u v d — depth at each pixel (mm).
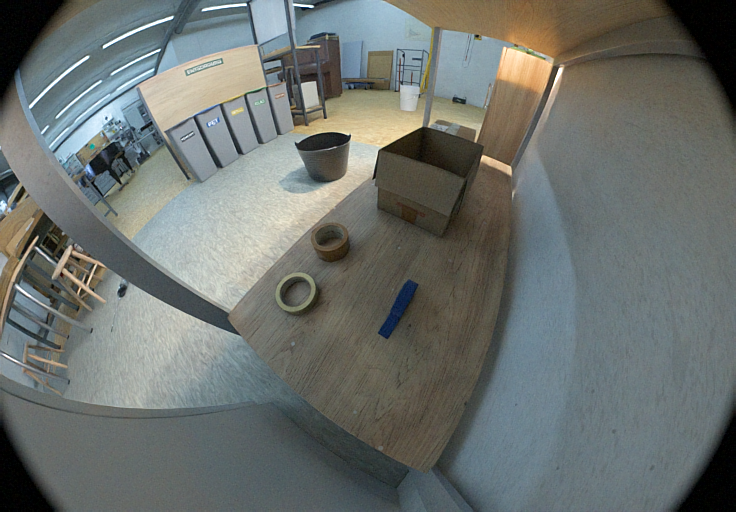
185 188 1255
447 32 2145
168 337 529
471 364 321
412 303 404
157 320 566
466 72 2727
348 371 327
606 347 107
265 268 724
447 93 3382
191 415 182
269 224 874
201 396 424
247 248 790
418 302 405
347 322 384
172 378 438
